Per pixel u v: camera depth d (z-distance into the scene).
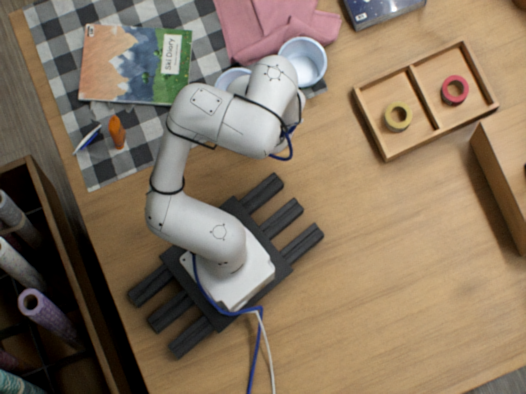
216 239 2.007
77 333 2.630
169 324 2.290
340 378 2.273
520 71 2.393
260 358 2.283
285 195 2.347
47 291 2.693
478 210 2.336
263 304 2.304
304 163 2.360
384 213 2.337
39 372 2.633
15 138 3.156
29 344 2.925
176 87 2.380
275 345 2.287
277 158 2.112
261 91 1.918
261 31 2.412
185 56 2.393
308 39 2.347
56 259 2.700
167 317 2.270
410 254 2.320
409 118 2.336
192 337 2.263
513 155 2.224
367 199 2.343
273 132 1.912
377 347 2.284
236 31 2.415
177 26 2.420
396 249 2.323
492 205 2.338
